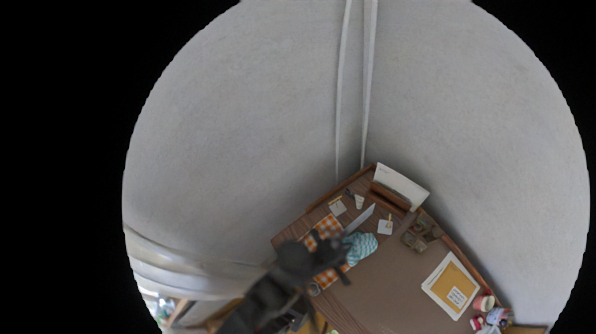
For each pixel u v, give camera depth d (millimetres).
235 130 299
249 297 163
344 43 243
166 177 154
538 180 151
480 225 436
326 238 251
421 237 577
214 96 169
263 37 123
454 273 489
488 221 390
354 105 550
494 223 366
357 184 693
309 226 607
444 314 417
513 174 229
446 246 555
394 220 615
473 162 341
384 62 323
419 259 537
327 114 506
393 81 368
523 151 168
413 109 401
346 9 120
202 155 252
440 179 510
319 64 305
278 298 183
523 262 258
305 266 207
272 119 370
